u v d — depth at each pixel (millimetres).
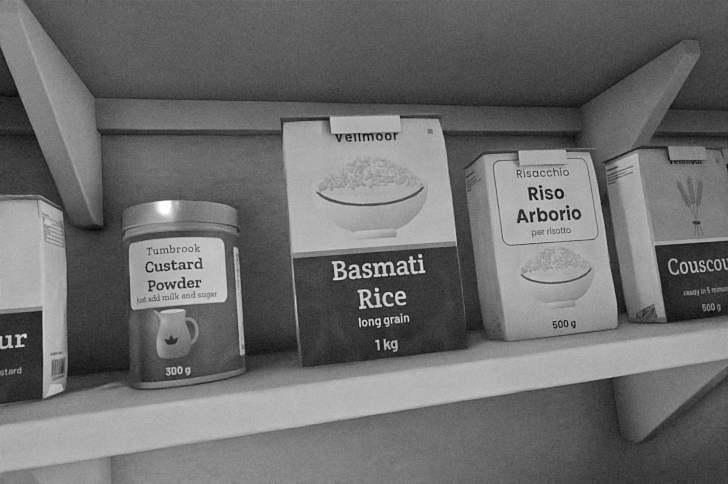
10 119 476
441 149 380
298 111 553
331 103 565
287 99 547
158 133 522
